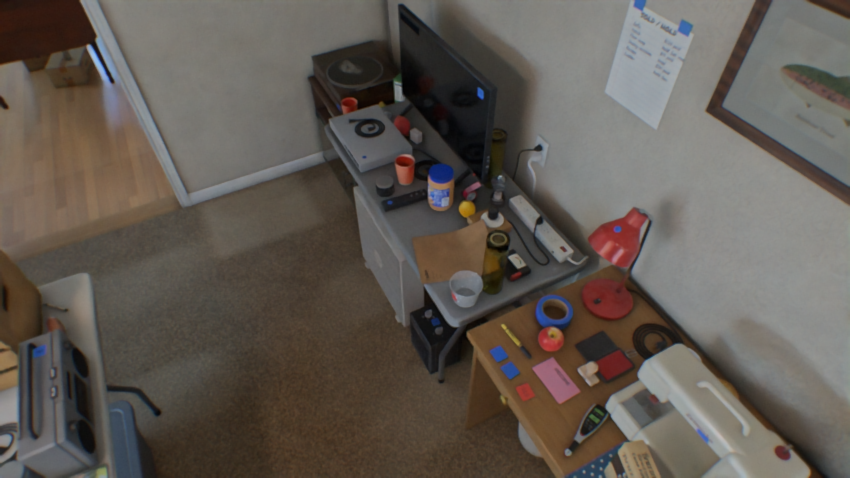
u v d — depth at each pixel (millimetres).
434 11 2397
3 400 1542
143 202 3172
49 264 2858
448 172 1936
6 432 1472
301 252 2883
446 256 1874
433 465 2114
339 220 3041
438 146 2299
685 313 1619
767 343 1383
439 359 2206
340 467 2115
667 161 1472
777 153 1149
